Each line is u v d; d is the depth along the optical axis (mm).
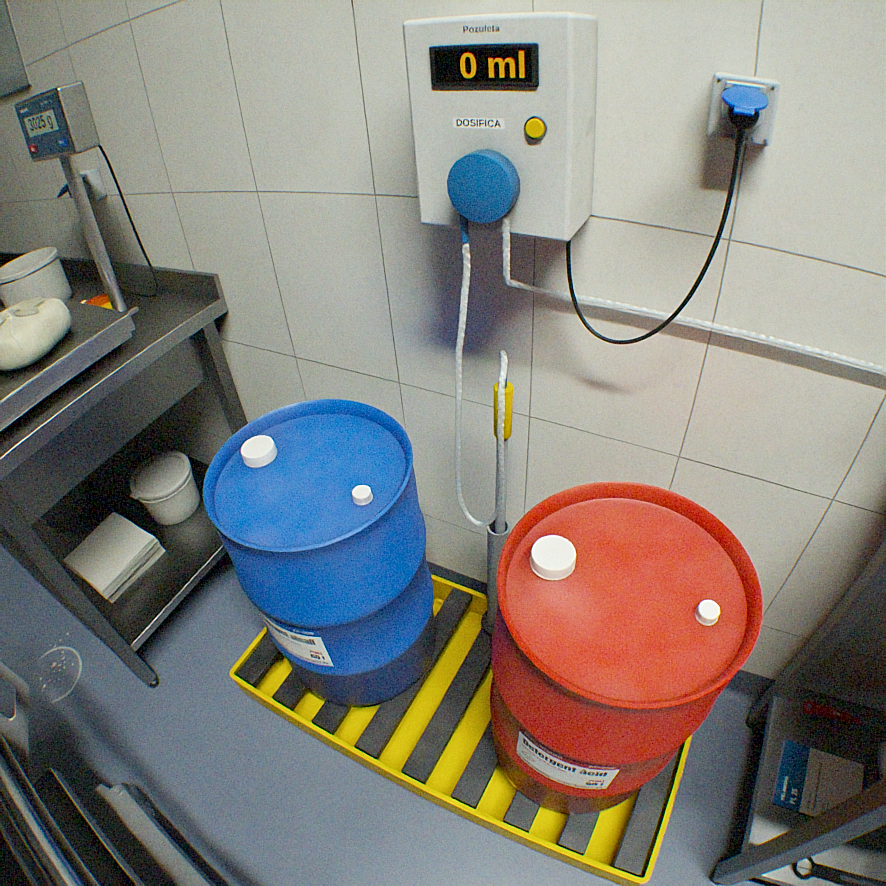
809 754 912
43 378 944
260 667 1315
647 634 695
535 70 548
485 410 1091
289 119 889
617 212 731
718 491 924
